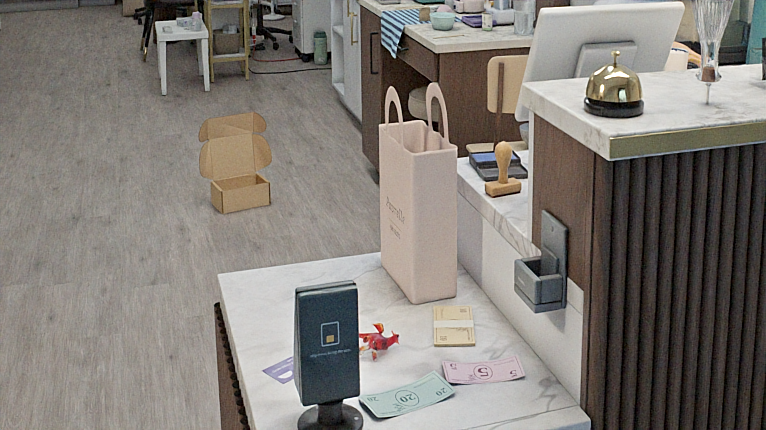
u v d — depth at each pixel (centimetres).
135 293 373.8
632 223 132.2
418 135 182.1
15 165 520.4
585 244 133.0
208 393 306.6
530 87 146.9
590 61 160.0
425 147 180.6
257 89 688.1
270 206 467.0
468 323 159.9
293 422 132.5
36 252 409.0
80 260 402.2
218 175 469.4
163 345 335.3
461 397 139.4
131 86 694.1
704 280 138.8
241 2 704.2
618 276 132.6
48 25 930.2
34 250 411.0
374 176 511.1
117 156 537.9
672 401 140.2
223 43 707.3
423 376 144.9
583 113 132.7
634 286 133.8
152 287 379.3
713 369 142.5
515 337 156.8
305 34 768.8
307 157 540.4
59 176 504.1
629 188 131.7
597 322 132.9
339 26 646.9
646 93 143.9
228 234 432.7
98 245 417.9
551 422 133.5
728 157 136.1
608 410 136.6
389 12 454.5
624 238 131.8
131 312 358.5
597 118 130.4
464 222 181.0
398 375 145.0
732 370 143.3
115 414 293.2
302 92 680.8
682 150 128.0
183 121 607.4
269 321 160.7
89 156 537.3
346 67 605.3
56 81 707.8
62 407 295.7
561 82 149.9
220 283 174.2
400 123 166.2
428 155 163.5
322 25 772.5
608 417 136.8
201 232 434.3
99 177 503.5
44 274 388.1
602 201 129.6
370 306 166.6
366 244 424.4
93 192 481.6
